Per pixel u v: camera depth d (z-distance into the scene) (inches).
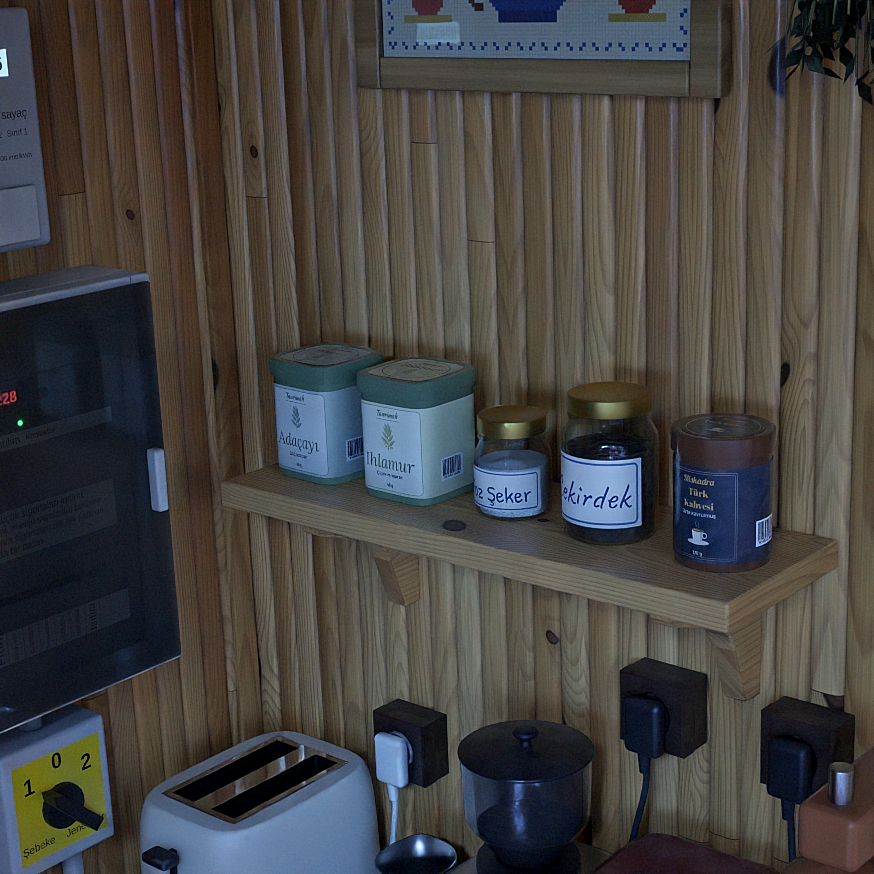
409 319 63.48
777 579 50.84
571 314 58.49
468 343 62.01
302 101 64.47
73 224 63.25
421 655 67.26
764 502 50.92
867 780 48.66
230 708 73.68
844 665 54.90
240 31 65.68
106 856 69.28
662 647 59.31
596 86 54.46
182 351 68.34
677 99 54.00
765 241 52.92
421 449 57.77
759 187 52.62
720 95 51.74
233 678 73.31
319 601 70.45
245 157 67.15
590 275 57.58
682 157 54.19
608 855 60.62
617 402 52.55
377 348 64.88
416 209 61.98
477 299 61.08
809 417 53.45
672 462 57.27
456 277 61.48
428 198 61.47
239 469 71.22
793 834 55.19
